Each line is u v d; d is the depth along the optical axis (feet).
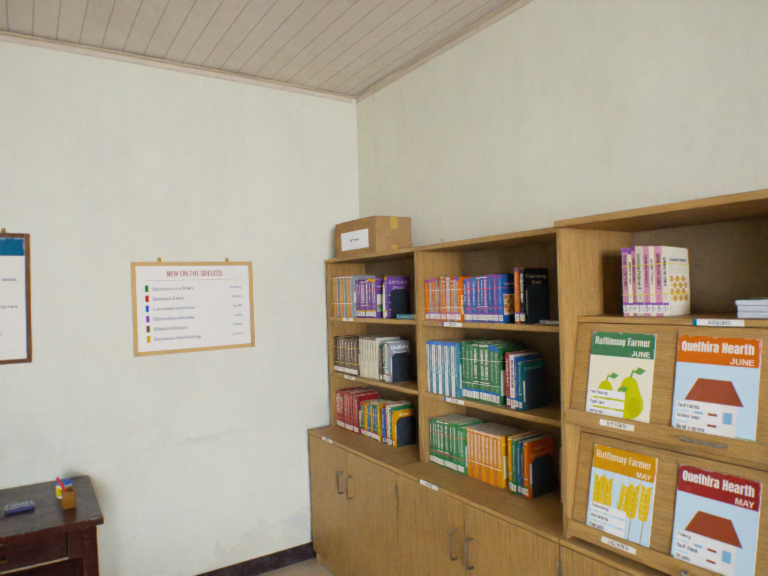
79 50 8.601
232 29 8.328
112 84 8.890
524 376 6.773
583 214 6.907
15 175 8.113
